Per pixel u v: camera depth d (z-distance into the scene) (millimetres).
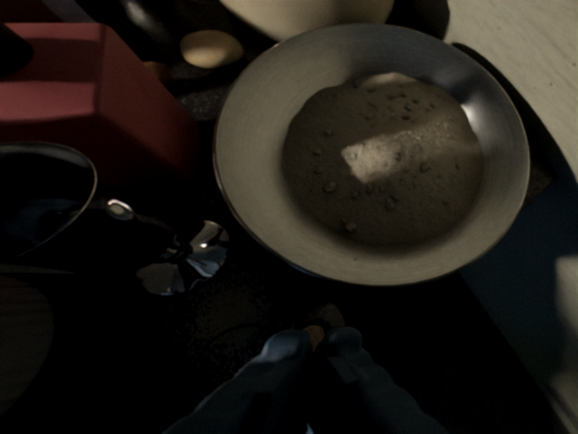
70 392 169
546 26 326
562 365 676
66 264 120
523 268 614
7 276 184
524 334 768
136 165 189
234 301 215
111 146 167
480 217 292
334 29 324
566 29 310
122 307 194
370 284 199
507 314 797
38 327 163
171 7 332
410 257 246
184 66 299
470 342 950
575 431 795
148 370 183
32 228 132
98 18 265
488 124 375
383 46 365
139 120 177
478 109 385
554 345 662
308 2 299
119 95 164
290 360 107
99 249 127
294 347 109
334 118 307
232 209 194
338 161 283
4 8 231
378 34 356
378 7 364
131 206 139
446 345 921
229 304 213
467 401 863
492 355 952
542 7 320
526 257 584
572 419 772
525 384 912
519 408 900
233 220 242
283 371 99
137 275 202
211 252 220
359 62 357
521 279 643
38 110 137
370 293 249
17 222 126
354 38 343
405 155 300
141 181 204
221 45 303
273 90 279
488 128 373
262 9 301
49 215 137
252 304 218
